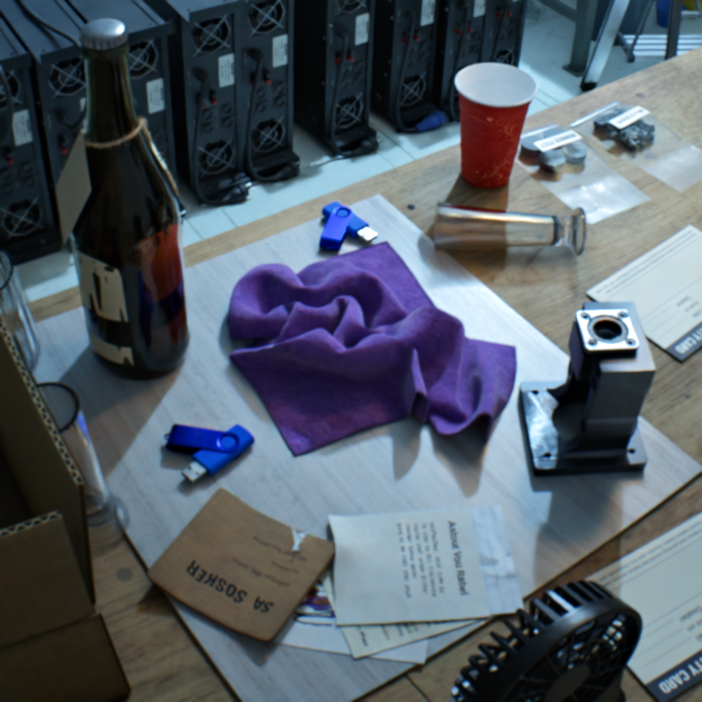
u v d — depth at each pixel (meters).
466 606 0.586
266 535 0.626
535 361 0.793
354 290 0.817
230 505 0.641
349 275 0.812
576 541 0.636
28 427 0.486
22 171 2.019
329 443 0.706
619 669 0.486
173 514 0.638
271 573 0.599
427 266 0.891
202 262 0.876
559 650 0.434
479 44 2.662
